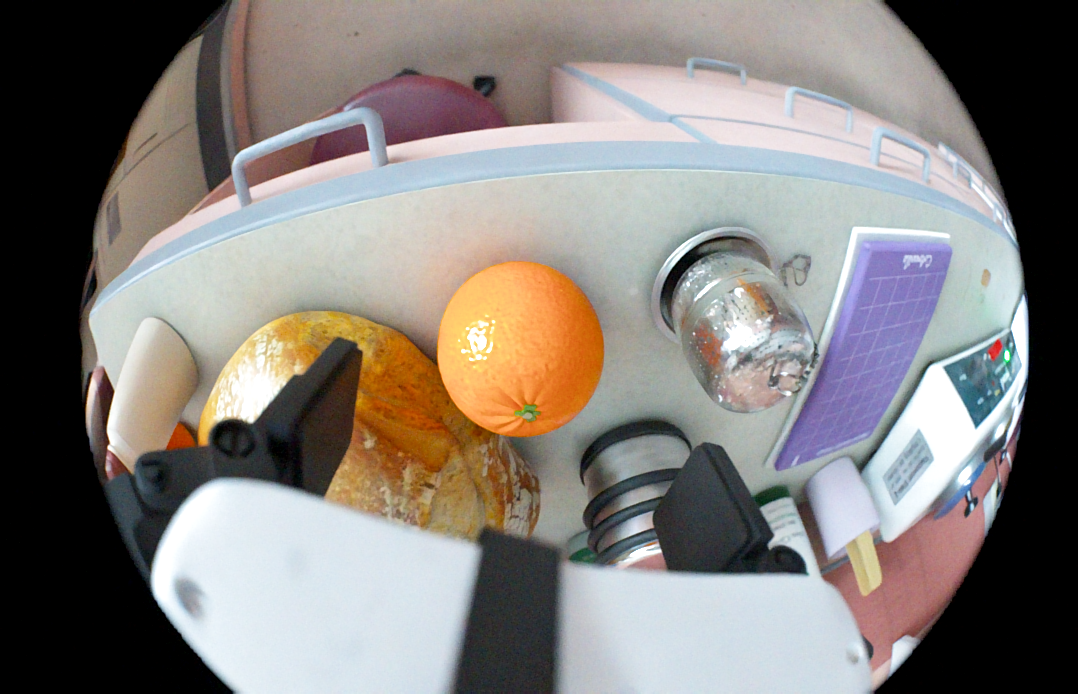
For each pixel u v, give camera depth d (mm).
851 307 193
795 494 374
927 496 238
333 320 158
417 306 178
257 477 51
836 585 321
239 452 53
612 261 176
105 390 562
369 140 201
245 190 201
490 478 186
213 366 181
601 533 209
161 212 534
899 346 222
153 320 148
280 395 78
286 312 169
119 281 141
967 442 190
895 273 179
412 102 500
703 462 107
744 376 139
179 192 596
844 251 183
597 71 561
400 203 148
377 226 152
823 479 338
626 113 358
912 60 655
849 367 225
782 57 796
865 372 232
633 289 186
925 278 184
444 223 156
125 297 135
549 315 136
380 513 135
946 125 818
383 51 728
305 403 68
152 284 139
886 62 721
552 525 322
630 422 246
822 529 318
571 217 161
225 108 607
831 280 195
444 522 157
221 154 684
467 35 742
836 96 858
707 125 263
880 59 721
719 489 96
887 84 785
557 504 299
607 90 443
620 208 161
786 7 678
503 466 191
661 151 162
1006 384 205
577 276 179
